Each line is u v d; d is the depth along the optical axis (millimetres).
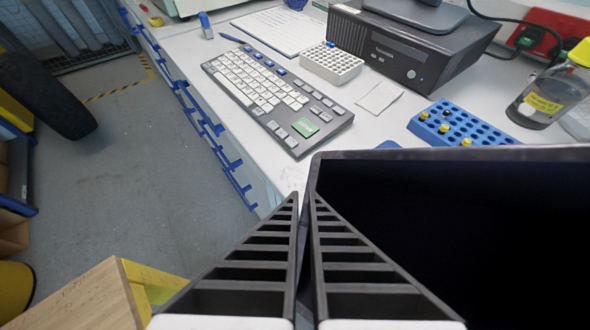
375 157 110
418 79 421
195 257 1070
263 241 91
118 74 2127
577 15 422
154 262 1055
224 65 483
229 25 662
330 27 531
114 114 1749
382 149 109
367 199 221
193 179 1356
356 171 160
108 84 2019
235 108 413
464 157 82
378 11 465
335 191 226
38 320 219
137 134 1605
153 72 2143
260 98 401
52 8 2158
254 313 68
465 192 154
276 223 100
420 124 352
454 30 421
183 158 1461
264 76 445
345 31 502
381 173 147
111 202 1257
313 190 136
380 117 396
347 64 459
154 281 311
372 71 494
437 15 439
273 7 773
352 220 218
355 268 73
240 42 577
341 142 358
